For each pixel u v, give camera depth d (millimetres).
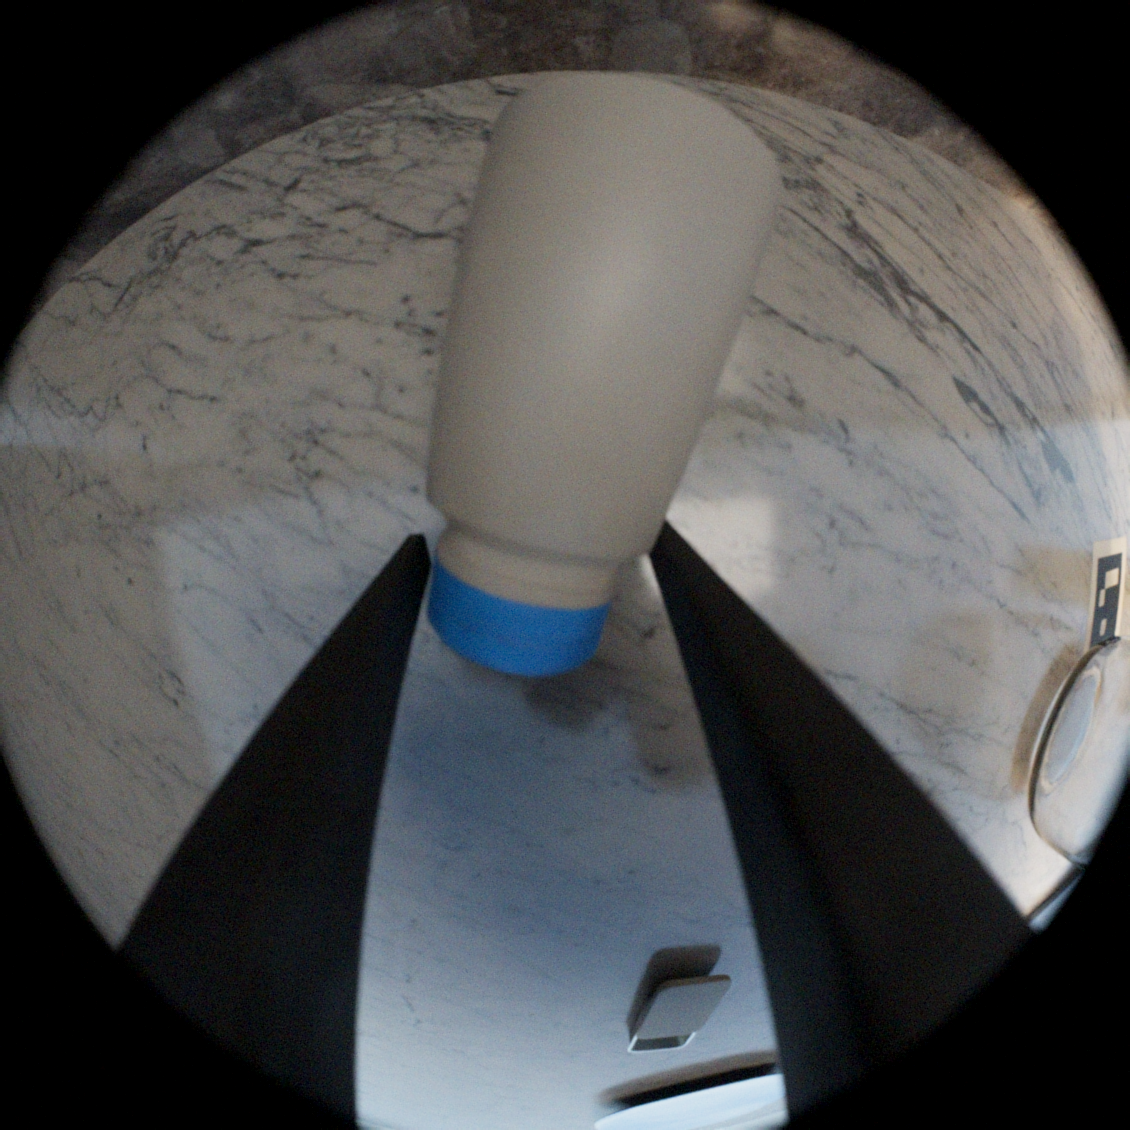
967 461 113
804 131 98
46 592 115
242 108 70
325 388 110
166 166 76
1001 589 118
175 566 114
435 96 96
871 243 104
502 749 121
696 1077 154
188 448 110
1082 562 117
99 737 123
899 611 118
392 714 68
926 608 118
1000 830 133
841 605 117
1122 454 111
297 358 108
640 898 128
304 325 107
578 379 59
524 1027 140
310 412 110
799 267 106
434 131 99
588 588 81
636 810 124
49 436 107
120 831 129
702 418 74
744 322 109
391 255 105
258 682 119
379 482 113
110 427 108
